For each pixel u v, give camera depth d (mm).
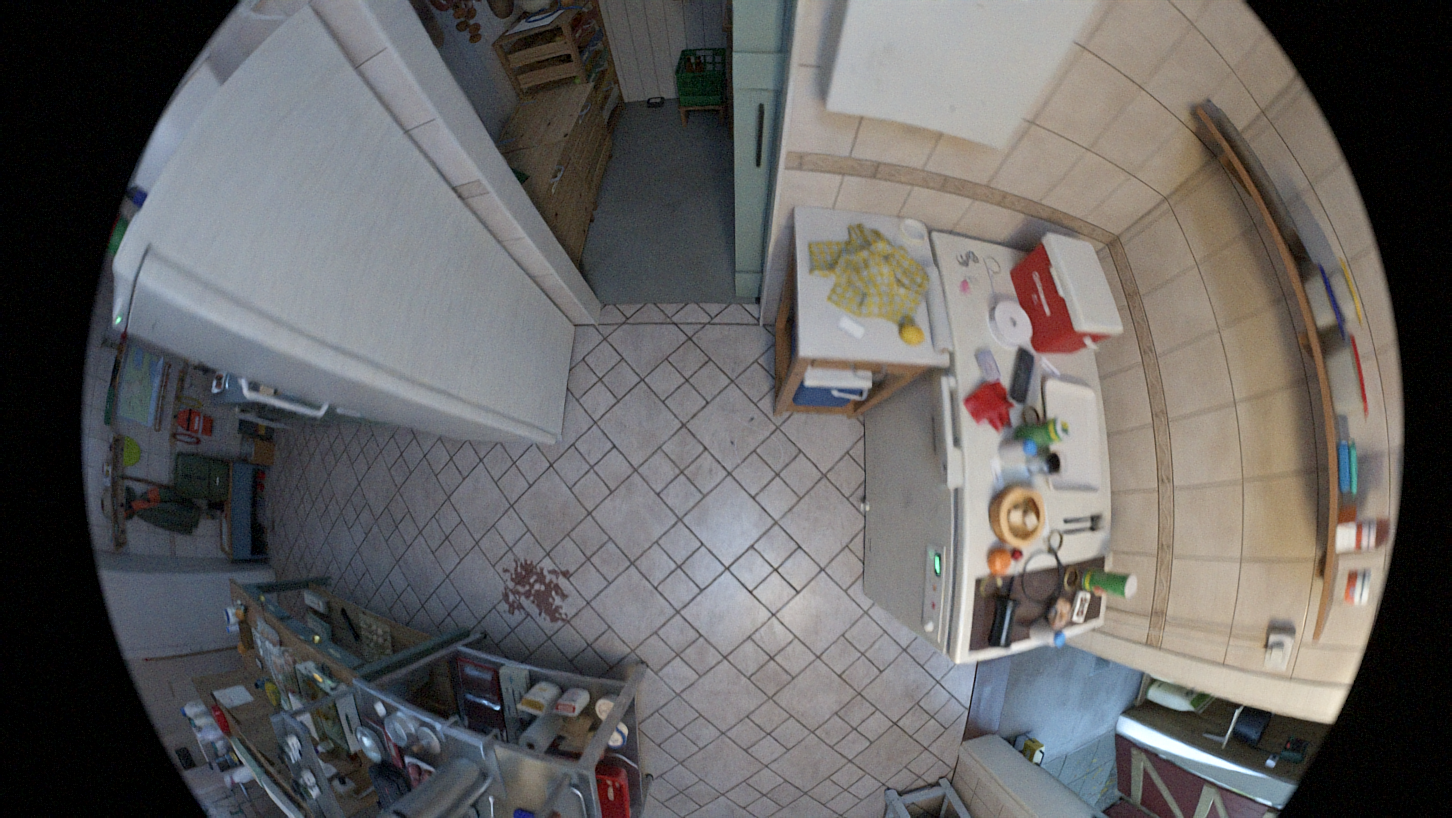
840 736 1520
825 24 457
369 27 226
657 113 2178
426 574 1625
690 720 1536
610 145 1979
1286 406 275
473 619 1594
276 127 185
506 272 1165
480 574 1640
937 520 1022
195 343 221
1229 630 356
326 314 474
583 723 1221
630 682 1358
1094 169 616
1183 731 857
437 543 1659
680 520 1712
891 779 1458
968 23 319
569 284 1492
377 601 1575
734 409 1801
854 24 377
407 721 709
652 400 1805
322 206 387
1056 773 1384
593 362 1836
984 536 859
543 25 1100
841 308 955
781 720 1540
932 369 1088
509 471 1736
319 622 1258
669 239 1965
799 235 999
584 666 1575
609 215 1999
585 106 1521
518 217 1027
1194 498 589
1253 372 383
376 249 579
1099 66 330
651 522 1706
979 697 1537
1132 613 747
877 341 945
